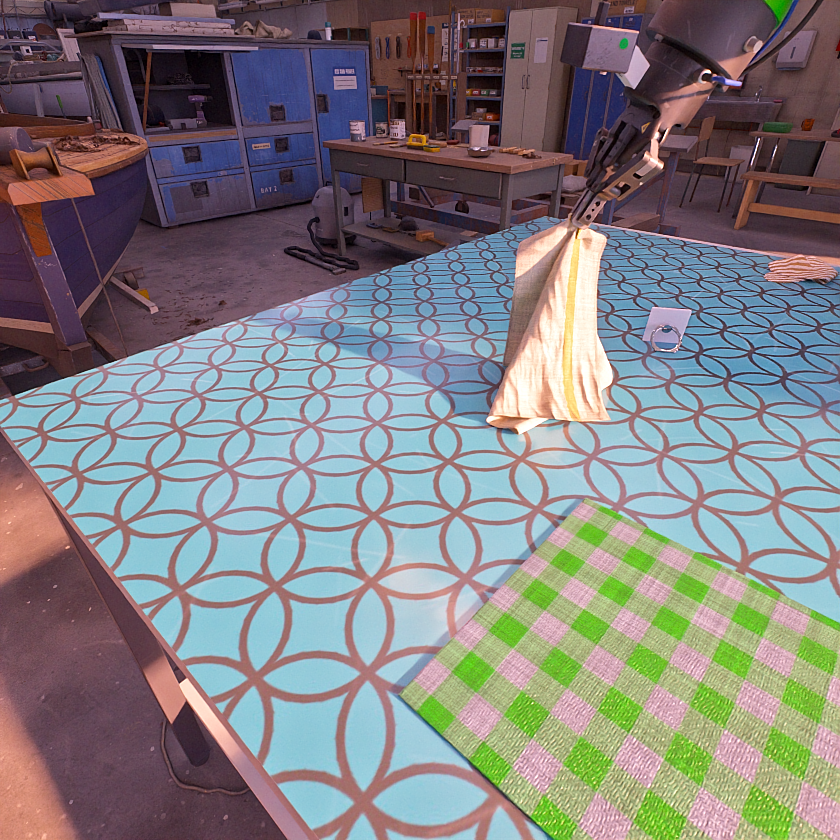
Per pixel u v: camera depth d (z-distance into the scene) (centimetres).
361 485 51.5
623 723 32.5
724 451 55.6
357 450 56.2
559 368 63.2
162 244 455.8
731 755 30.9
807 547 44.4
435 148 322.7
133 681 129.9
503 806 29.1
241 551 44.6
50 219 164.4
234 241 461.9
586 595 40.4
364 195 418.9
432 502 49.4
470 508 48.7
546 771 30.3
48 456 55.8
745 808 28.7
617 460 54.5
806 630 37.7
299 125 542.0
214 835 103.7
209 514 48.3
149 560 43.8
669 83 49.5
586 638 37.3
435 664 35.8
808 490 50.4
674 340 76.9
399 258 417.0
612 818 28.4
